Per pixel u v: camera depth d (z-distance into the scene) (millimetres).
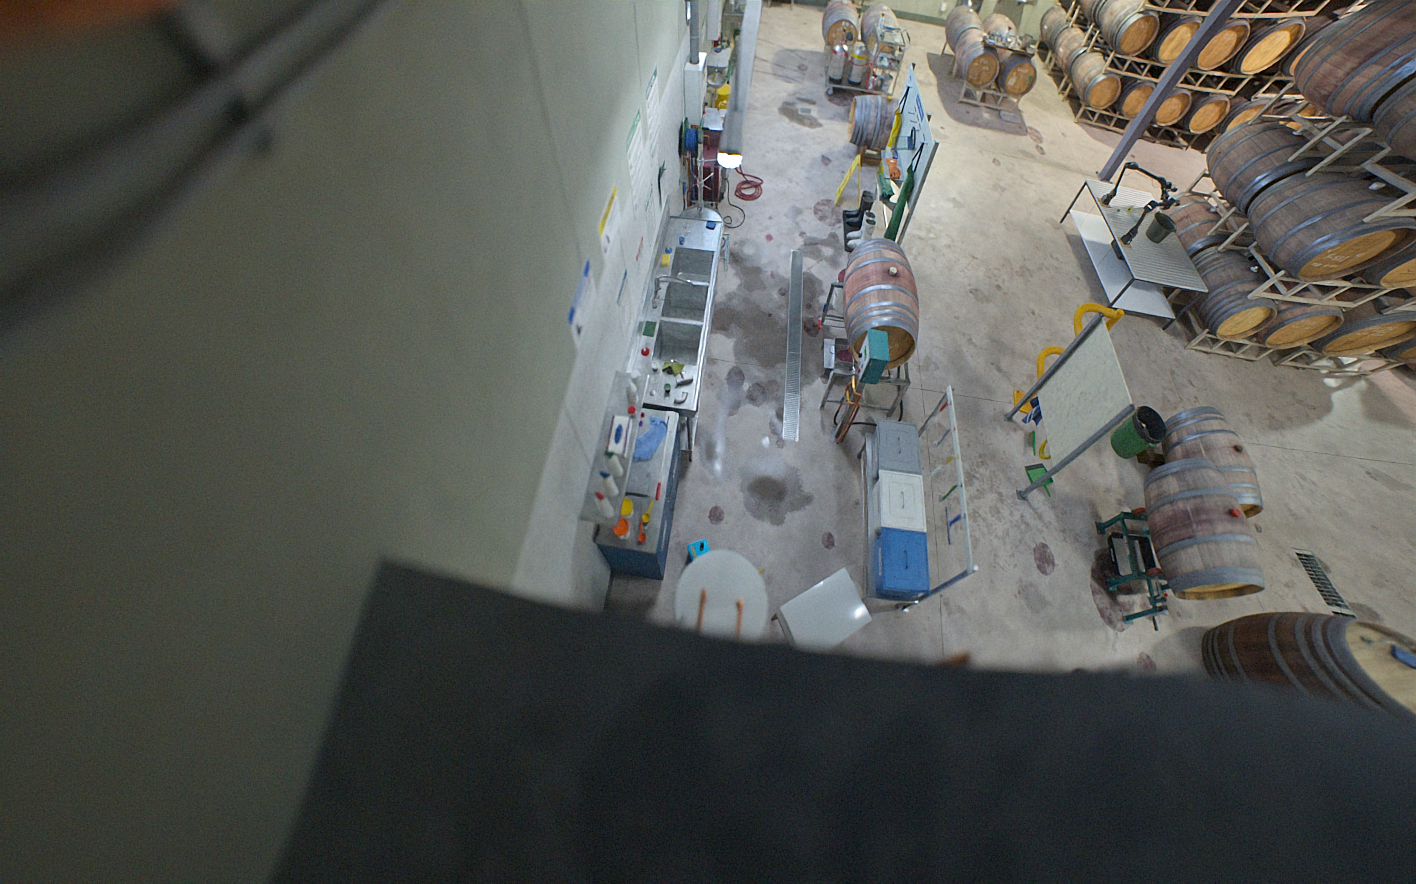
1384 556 3928
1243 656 3157
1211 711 934
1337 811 856
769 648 1044
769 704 988
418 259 1161
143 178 527
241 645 721
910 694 991
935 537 4108
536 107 1684
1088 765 898
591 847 854
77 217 480
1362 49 3716
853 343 3971
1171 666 3485
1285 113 6692
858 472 4408
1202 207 5055
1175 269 4843
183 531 616
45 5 421
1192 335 5281
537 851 846
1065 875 805
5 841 504
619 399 3230
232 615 703
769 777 920
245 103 611
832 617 3335
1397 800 872
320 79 767
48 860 532
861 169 6602
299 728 852
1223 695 949
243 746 726
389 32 914
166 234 558
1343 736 916
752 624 2423
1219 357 5117
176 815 632
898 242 4977
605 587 3688
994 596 3848
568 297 2287
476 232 1420
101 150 460
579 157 2187
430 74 1080
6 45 443
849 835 864
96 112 487
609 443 3000
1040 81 8364
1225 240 4824
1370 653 2752
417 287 1173
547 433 2210
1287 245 3983
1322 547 3959
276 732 795
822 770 925
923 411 4718
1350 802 864
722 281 5522
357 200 921
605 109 2450
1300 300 4282
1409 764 901
